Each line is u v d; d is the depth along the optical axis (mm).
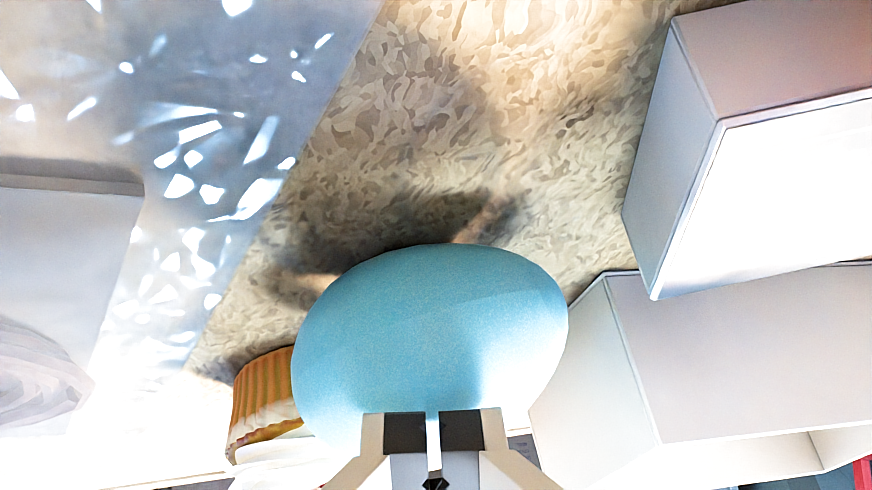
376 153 202
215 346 282
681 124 186
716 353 281
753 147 174
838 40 171
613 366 281
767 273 236
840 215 211
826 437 358
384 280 220
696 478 342
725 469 348
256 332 278
